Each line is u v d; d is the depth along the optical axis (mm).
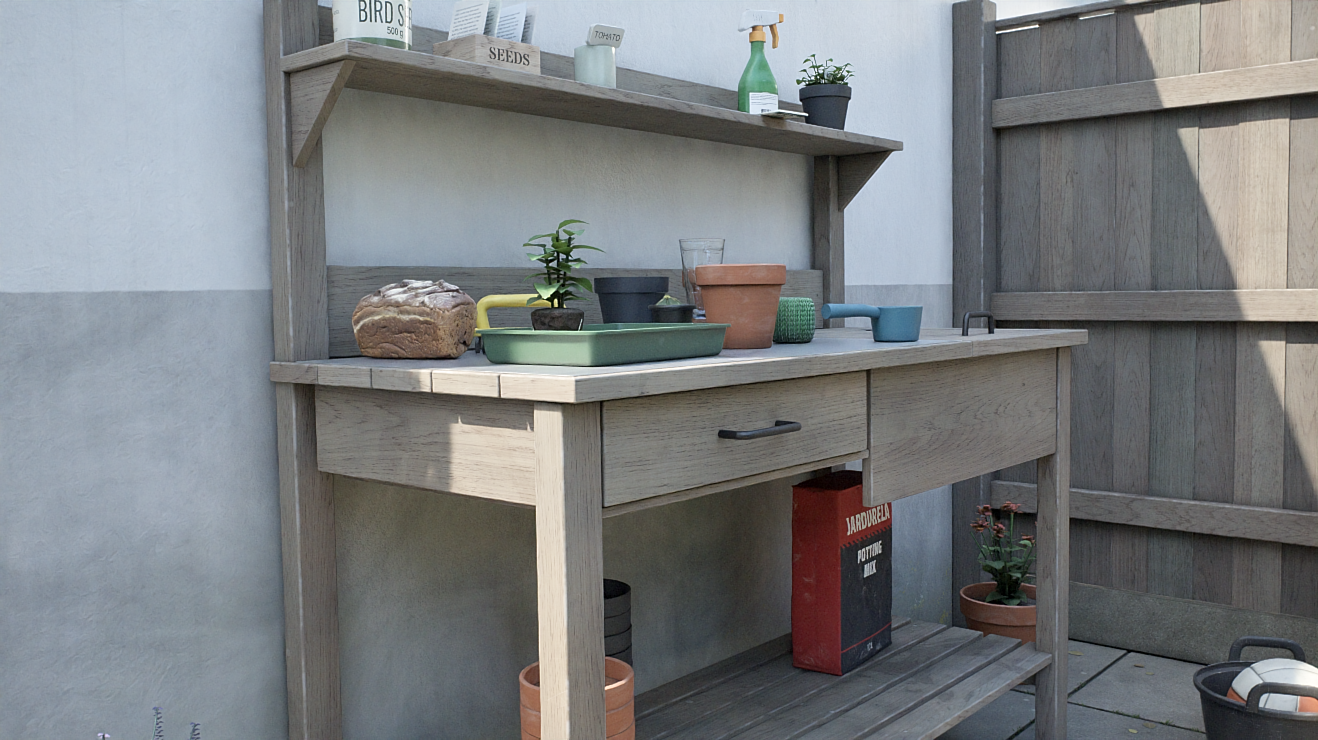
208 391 1502
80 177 1370
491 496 1301
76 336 1372
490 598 1884
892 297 2863
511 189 1893
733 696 2038
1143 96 2800
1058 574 2231
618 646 1711
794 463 1519
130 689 1435
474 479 1319
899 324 1796
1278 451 2682
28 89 1323
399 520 1741
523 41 1708
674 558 2243
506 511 1906
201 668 1506
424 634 1783
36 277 1336
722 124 2037
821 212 2536
